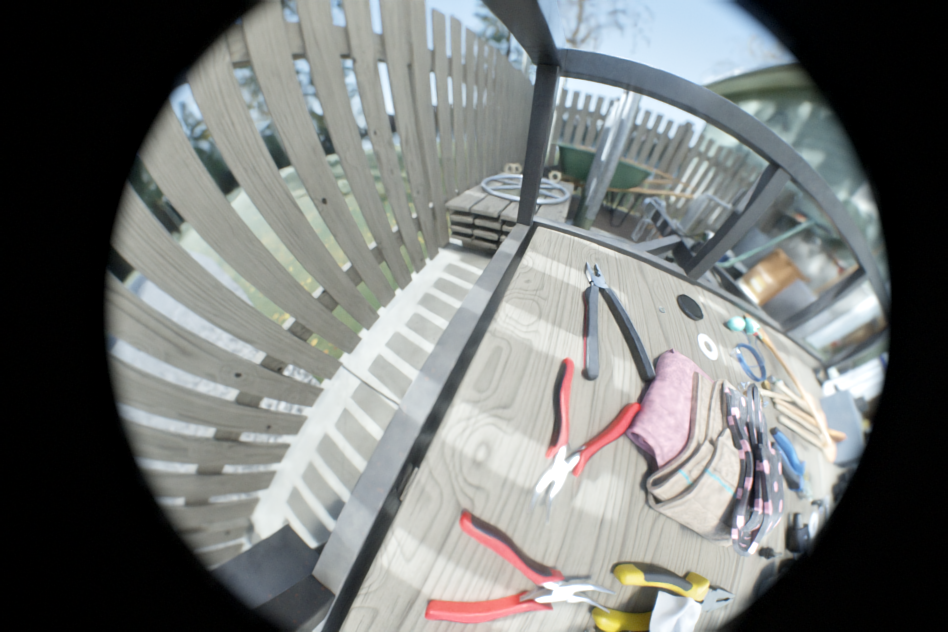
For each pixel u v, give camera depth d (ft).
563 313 0.724
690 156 3.518
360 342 2.248
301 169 0.826
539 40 0.250
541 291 0.791
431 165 2.129
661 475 0.321
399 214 2.025
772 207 2.754
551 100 0.521
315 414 1.579
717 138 5.299
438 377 0.512
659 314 0.761
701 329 0.722
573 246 1.043
